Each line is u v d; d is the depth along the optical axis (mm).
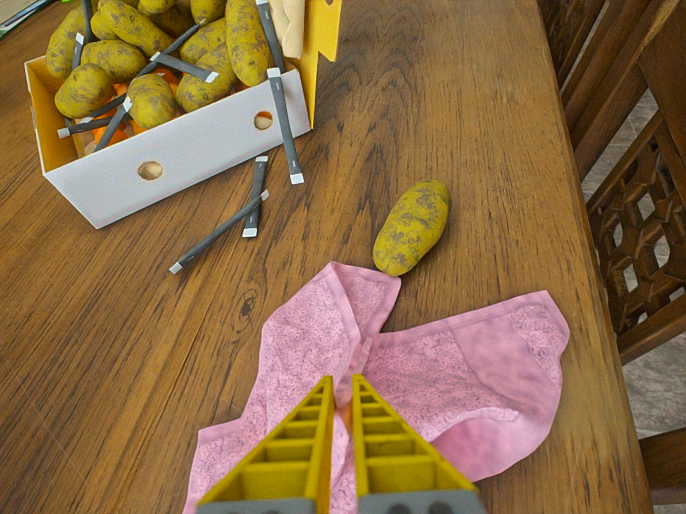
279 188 388
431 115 432
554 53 612
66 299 335
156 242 363
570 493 215
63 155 400
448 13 572
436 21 562
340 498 183
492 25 536
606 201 404
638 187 346
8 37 707
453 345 267
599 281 291
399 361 261
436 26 553
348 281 308
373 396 136
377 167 389
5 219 406
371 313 282
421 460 91
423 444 98
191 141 371
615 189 382
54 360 300
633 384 936
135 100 351
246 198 384
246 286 322
